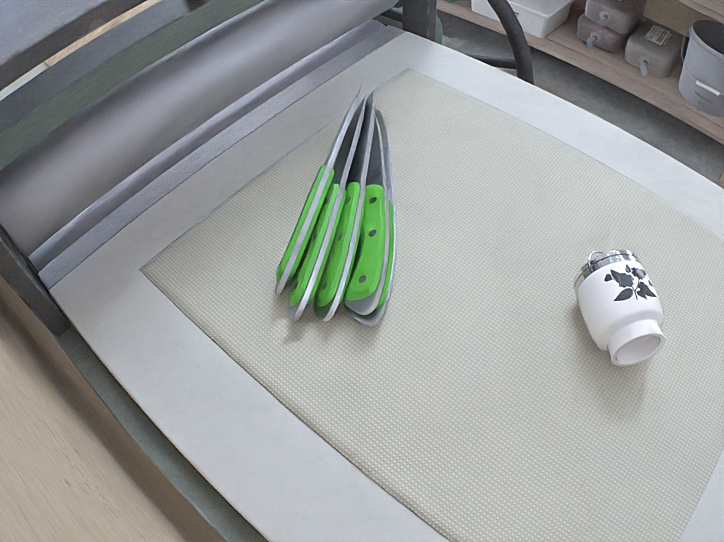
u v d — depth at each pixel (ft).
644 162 1.788
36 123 1.328
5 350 1.199
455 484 1.199
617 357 1.288
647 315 1.208
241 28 1.762
